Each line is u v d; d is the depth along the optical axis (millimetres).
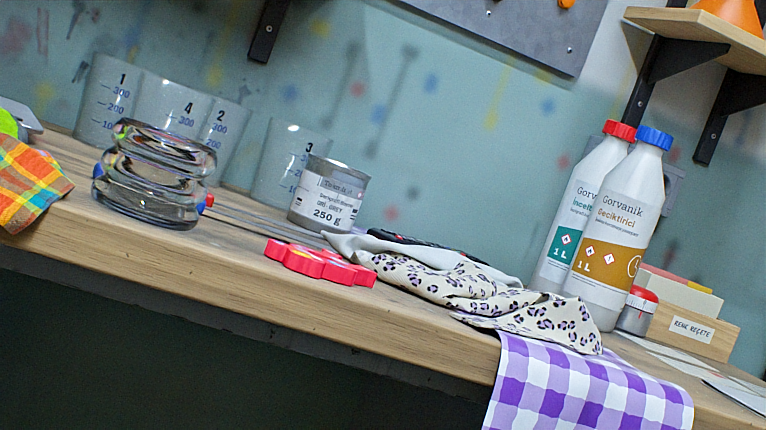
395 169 1580
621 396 1045
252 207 1316
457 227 1633
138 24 1419
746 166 1784
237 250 948
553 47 1607
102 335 1488
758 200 1806
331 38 1508
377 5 1520
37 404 1478
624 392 1047
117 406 1516
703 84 1724
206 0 1441
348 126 1543
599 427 1041
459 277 1116
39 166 861
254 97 1489
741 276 1827
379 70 1541
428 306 1055
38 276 887
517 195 1655
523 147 1641
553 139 1656
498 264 1669
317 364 1603
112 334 1493
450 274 1171
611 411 1041
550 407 1012
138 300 918
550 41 1603
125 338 1500
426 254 1299
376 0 1518
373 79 1541
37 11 1375
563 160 1669
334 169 1294
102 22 1403
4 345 1447
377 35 1529
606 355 1186
